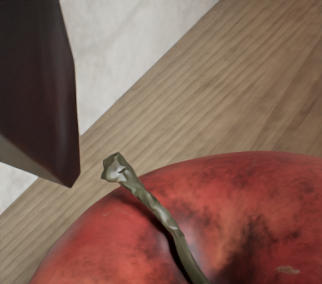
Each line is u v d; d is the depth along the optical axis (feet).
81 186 0.755
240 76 0.842
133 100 0.863
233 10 0.978
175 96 0.845
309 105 0.760
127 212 0.387
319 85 0.784
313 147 0.704
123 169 0.357
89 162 0.786
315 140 0.712
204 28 0.960
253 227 0.361
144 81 0.892
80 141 0.824
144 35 0.907
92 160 0.787
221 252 0.374
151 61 0.923
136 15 0.892
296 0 0.953
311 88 0.784
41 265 0.399
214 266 0.375
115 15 0.863
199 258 0.377
